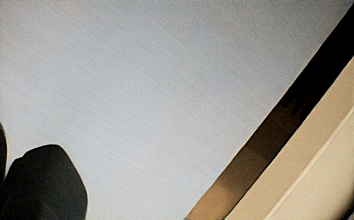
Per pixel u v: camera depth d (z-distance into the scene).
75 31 0.241
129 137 0.288
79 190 0.121
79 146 0.273
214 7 0.278
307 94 1.030
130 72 0.269
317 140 0.445
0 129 0.121
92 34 0.246
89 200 0.294
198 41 0.283
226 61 0.301
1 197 0.106
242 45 0.302
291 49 0.326
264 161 1.054
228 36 0.293
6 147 0.124
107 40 0.252
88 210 0.297
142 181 0.309
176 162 0.317
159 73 0.279
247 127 0.337
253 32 0.302
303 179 0.442
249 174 1.046
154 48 0.270
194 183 0.335
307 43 0.332
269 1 0.297
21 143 0.252
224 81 0.307
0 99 0.235
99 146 0.280
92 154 0.280
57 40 0.238
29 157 0.115
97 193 0.294
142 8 0.255
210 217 1.044
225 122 0.324
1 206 0.103
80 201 0.119
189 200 0.340
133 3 0.251
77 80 0.254
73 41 0.243
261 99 0.332
